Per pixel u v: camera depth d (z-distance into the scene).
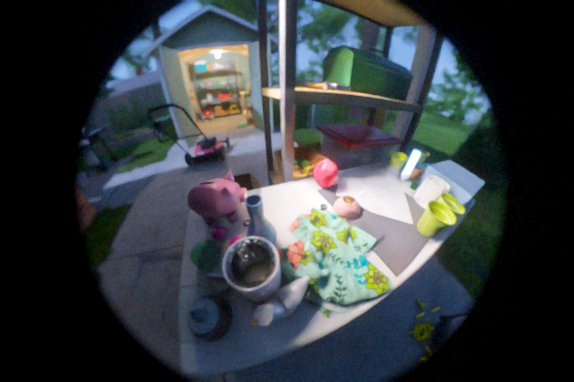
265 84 0.579
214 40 2.121
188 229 0.362
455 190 0.380
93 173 2.029
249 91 3.634
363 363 0.501
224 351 0.168
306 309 0.232
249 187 1.221
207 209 0.325
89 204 1.079
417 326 0.588
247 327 0.204
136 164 2.184
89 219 1.044
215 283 0.250
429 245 0.320
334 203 0.452
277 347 0.181
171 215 1.296
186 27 1.755
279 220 0.401
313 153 0.843
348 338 0.615
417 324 0.605
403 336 0.572
